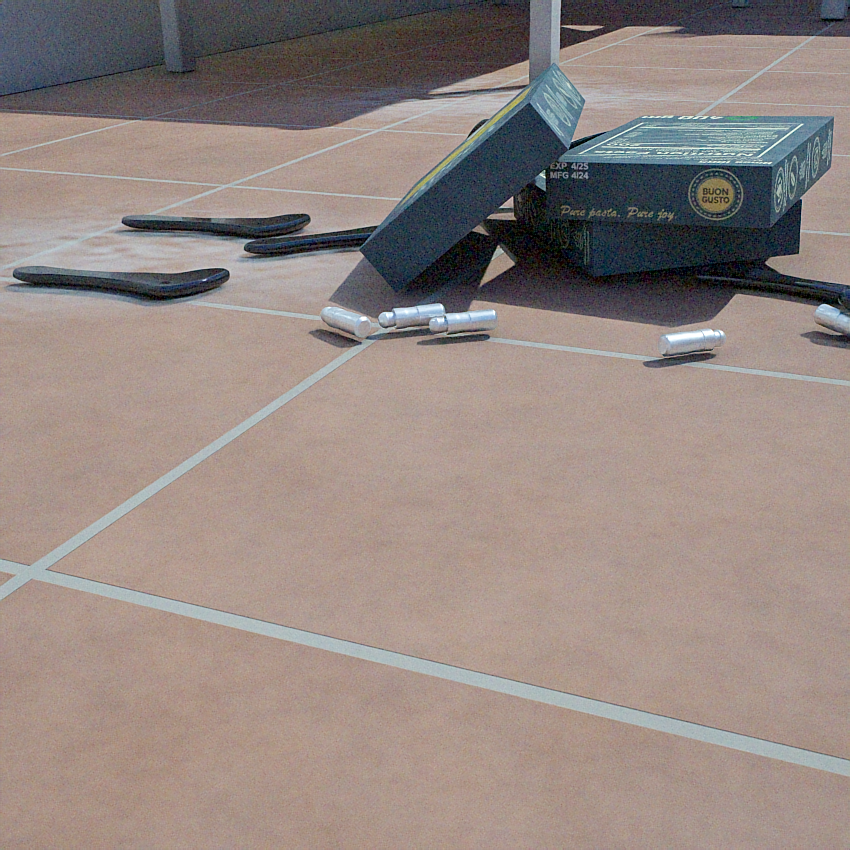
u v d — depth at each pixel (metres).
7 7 1.604
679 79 1.632
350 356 0.646
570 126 0.746
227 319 0.710
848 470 0.504
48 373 0.632
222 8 2.046
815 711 0.355
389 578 0.431
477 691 0.368
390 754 0.341
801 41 2.038
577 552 0.445
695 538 0.453
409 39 2.210
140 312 0.726
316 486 0.501
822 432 0.541
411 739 0.347
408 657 0.385
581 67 1.775
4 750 0.346
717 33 2.192
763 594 0.416
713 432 0.543
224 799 0.325
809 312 0.699
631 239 0.742
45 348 0.669
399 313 0.670
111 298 0.754
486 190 0.710
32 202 1.012
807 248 0.827
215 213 0.961
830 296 0.706
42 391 0.608
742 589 0.419
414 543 0.454
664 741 0.344
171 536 0.463
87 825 0.317
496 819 0.316
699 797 0.322
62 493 0.500
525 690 0.368
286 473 0.513
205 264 0.822
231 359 0.646
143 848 0.309
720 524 0.463
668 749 0.341
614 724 0.351
